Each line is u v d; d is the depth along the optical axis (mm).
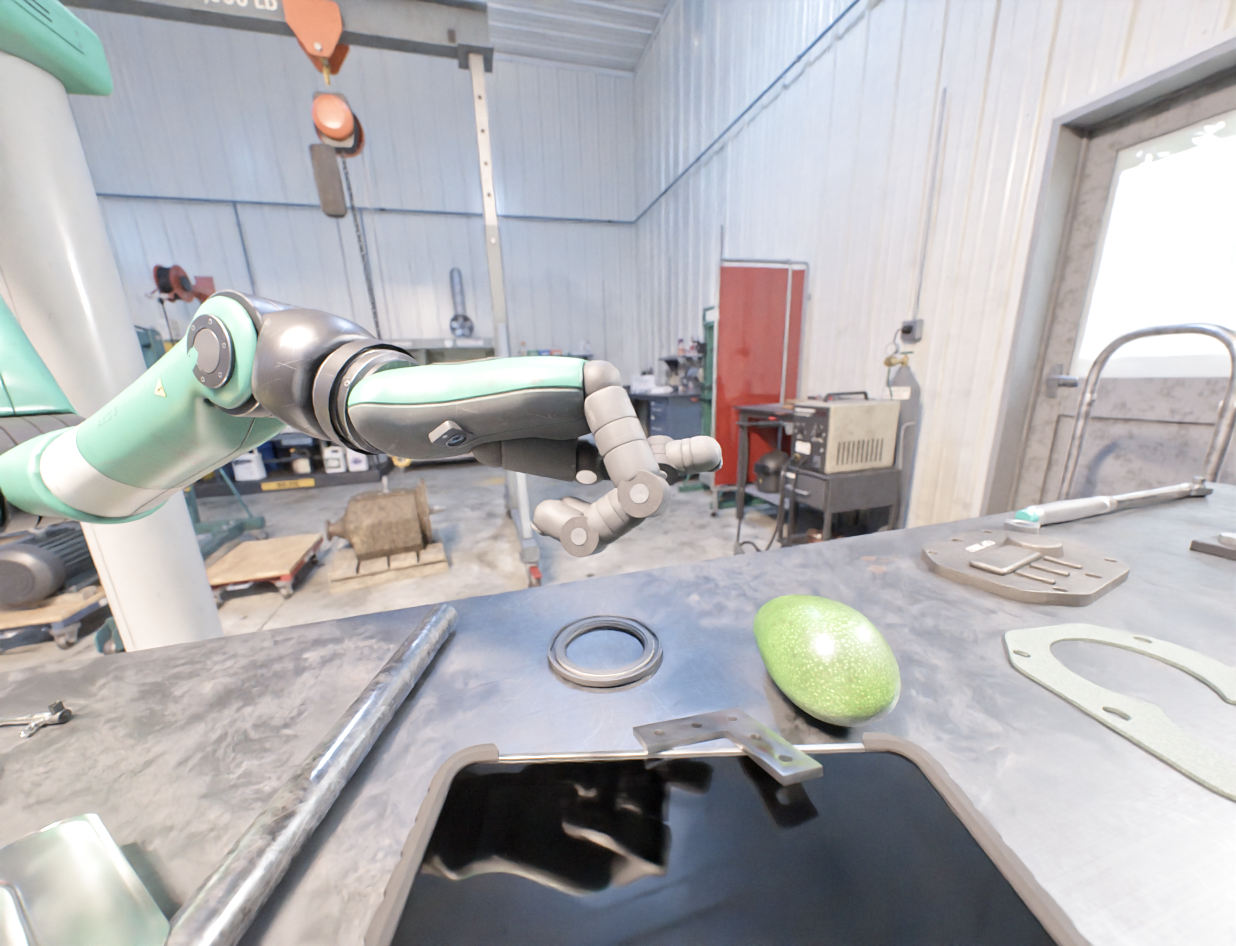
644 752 205
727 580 452
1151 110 1712
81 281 604
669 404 4313
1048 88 1874
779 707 279
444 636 350
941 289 2380
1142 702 268
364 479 5136
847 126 2831
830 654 239
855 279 2897
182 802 230
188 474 333
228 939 160
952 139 2252
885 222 2651
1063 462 2097
